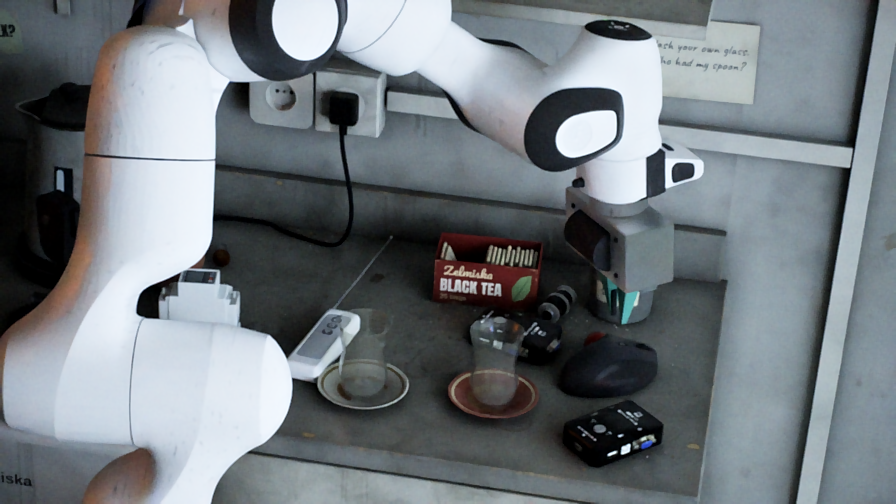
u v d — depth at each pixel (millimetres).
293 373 2257
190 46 1612
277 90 2498
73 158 2353
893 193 2427
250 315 2386
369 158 2544
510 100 1923
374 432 2176
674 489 2108
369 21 1729
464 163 2521
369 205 2554
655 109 1965
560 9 2166
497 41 2003
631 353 2275
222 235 2561
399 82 2483
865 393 2569
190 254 1620
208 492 1681
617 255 2009
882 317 2511
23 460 2268
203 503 1686
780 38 2359
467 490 2151
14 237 2530
